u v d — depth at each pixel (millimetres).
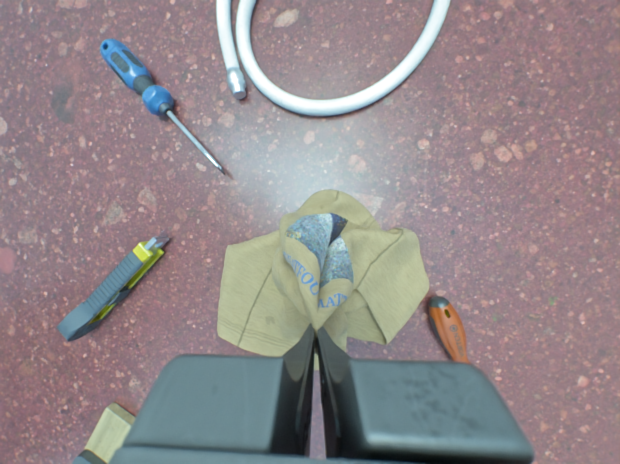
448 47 228
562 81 216
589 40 212
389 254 221
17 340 318
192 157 271
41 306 310
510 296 231
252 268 247
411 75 234
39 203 303
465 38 226
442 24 228
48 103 294
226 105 262
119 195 286
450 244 236
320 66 246
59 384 311
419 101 234
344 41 242
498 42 222
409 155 238
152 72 273
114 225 289
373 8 236
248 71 244
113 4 276
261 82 241
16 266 312
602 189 216
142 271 281
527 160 223
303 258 157
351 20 240
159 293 284
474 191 231
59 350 309
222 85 262
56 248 302
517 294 230
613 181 214
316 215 199
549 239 224
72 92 289
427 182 237
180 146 272
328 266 177
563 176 220
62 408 312
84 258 297
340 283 156
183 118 270
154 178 279
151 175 279
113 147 284
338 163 248
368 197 245
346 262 179
